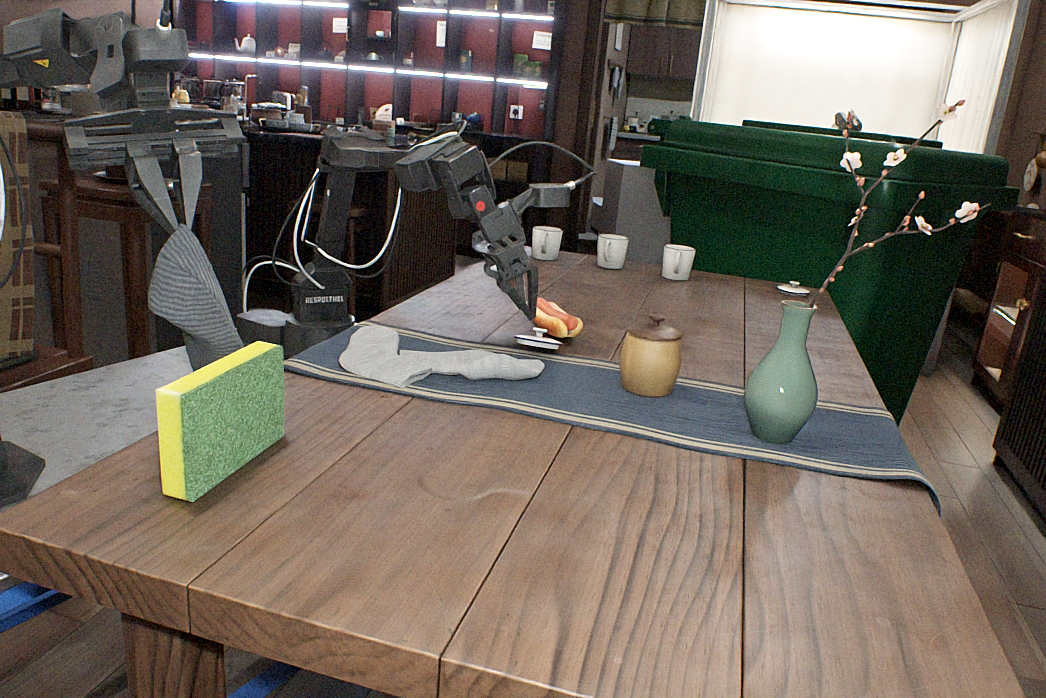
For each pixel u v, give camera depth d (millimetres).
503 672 454
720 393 959
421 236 3780
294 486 640
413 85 5651
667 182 2240
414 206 3634
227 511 592
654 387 916
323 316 1387
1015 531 2248
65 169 1597
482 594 525
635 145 7565
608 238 1638
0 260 1455
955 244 2032
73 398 1157
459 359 955
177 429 581
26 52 683
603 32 6394
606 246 1620
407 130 5736
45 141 2271
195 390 584
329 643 481
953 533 2204
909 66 4339
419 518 612
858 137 1922
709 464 760
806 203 1880
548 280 1491
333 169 1203
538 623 501
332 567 537
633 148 7620
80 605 1551
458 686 463
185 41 626
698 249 2181
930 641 517
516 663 462
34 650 1413
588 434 803
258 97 5717
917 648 508
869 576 589
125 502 589
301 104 3911
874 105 4446
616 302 1372
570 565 569
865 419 918
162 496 603
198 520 576
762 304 1472
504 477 693
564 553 583
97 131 665
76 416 1099
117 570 514
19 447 974
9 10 4441
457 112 5621
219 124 726
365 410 807
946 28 4235
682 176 2168
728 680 464
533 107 5468
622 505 664
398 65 5398
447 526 604
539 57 5362
